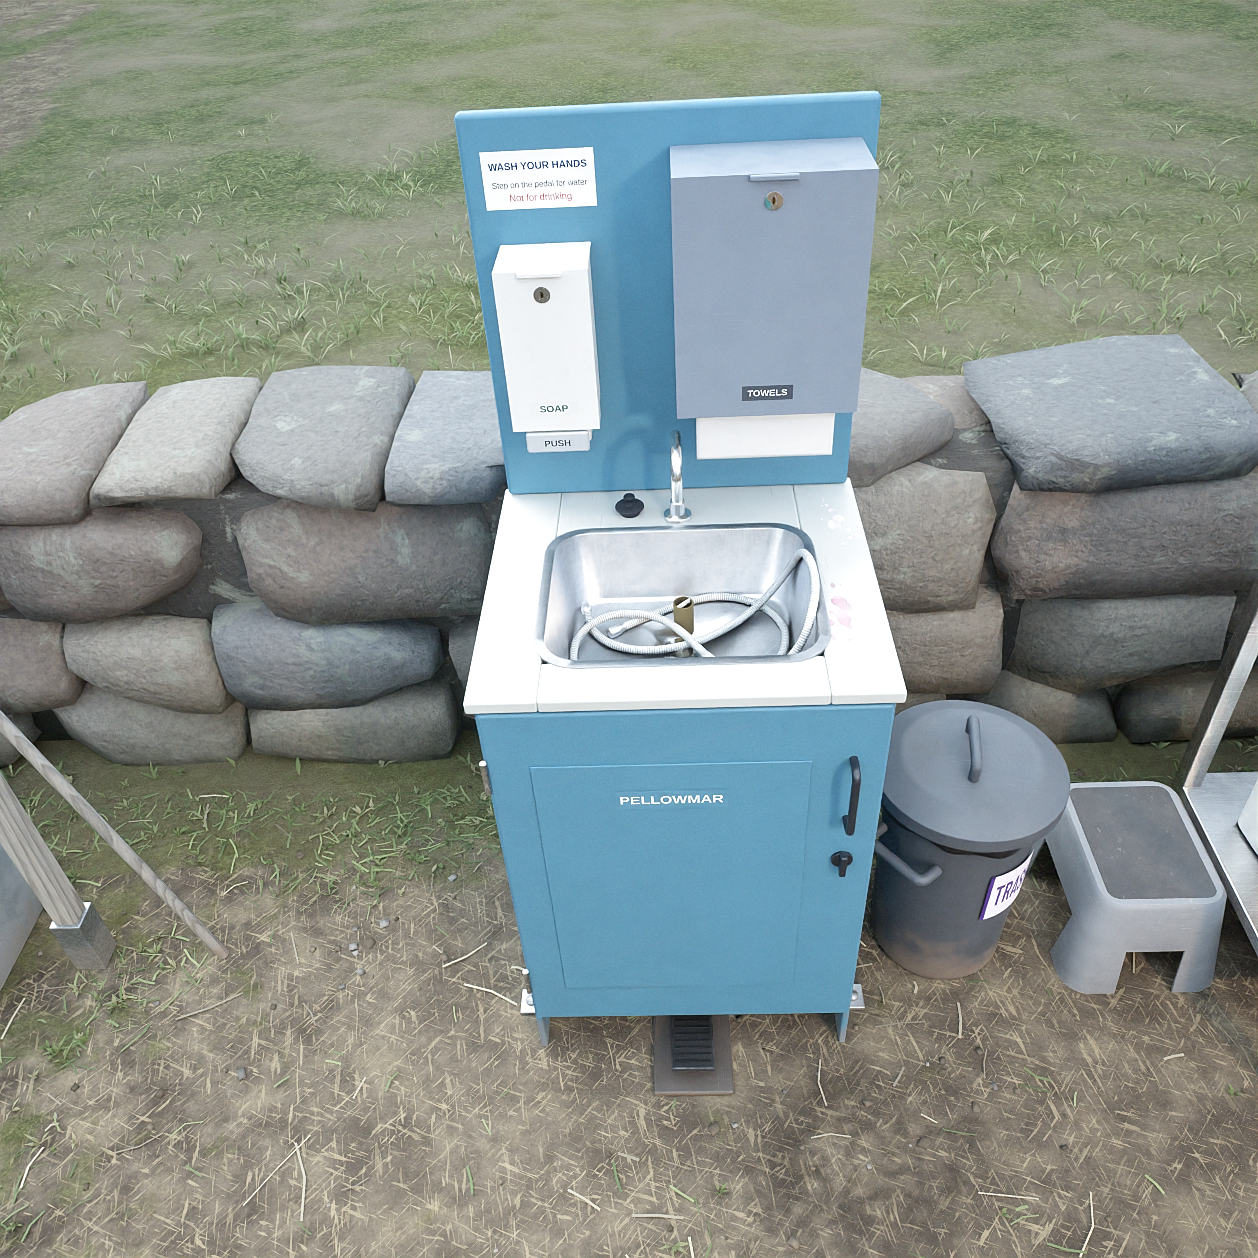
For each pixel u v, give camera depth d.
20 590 2.196
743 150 1.351
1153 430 1.966
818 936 1.679
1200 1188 1.693
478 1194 1.741
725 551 1.648
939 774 1.743
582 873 1.578
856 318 1.390
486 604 1.517
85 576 2.160
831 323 1.395
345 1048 1.951
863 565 1.545
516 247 1.460
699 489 1.723
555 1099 1.858
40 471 2.088
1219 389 2.072
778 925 1.656
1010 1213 1.679
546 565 1.579
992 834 1.671
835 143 1.356
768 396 1.463
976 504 2.097
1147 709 2.376
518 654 1.430
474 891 2.207
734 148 1.360
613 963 1.729
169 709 2.415
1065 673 2.330
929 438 2.071
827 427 1.516
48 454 2.131
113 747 2.486
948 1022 1.933
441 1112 1.850
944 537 2.099
